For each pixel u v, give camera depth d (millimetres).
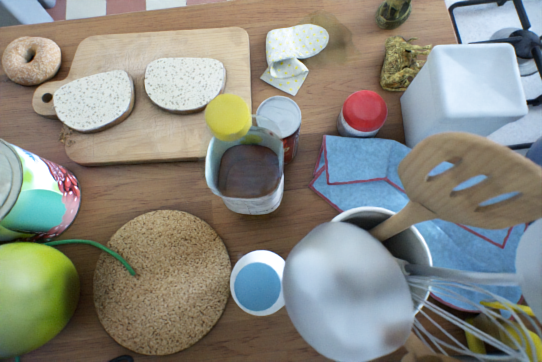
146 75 507
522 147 529
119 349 438
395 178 480
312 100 522
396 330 176
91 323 447
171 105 492
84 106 496
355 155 472
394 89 511
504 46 396
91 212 486
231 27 540
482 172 186
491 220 215
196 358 432
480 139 171
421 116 439
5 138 519
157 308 440
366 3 566
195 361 432
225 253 456
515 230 461
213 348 435
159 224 468
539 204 179
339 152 476
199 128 496
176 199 487
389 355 427
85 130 487
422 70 434
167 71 507
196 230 465
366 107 450
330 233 198
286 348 433
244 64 521
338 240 190
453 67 392
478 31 603
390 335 175
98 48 536
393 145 479
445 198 227
